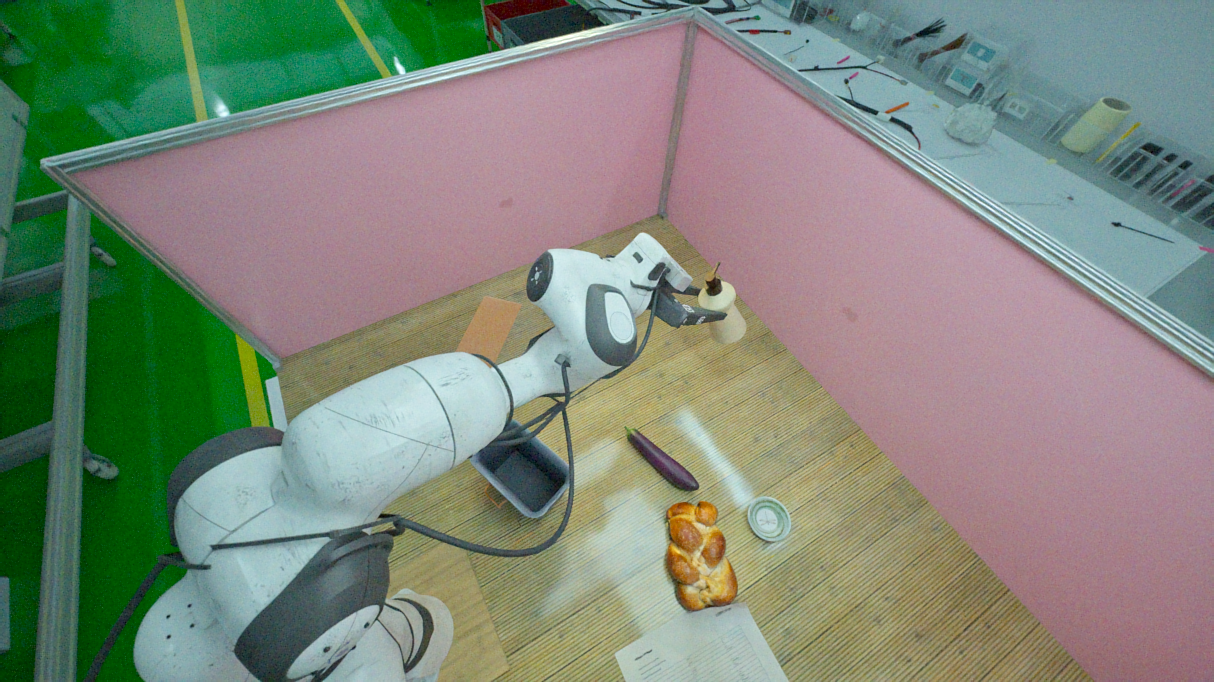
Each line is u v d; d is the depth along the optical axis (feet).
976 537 3.210
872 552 3.255
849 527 3.345
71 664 4.397
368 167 3.156
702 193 4.367
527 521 3.324
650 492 3.456
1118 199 4.710
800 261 3.609
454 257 4.155
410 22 13.169
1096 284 2.016
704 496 3.448
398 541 3.233
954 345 2.774
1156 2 4.509
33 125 10.080
